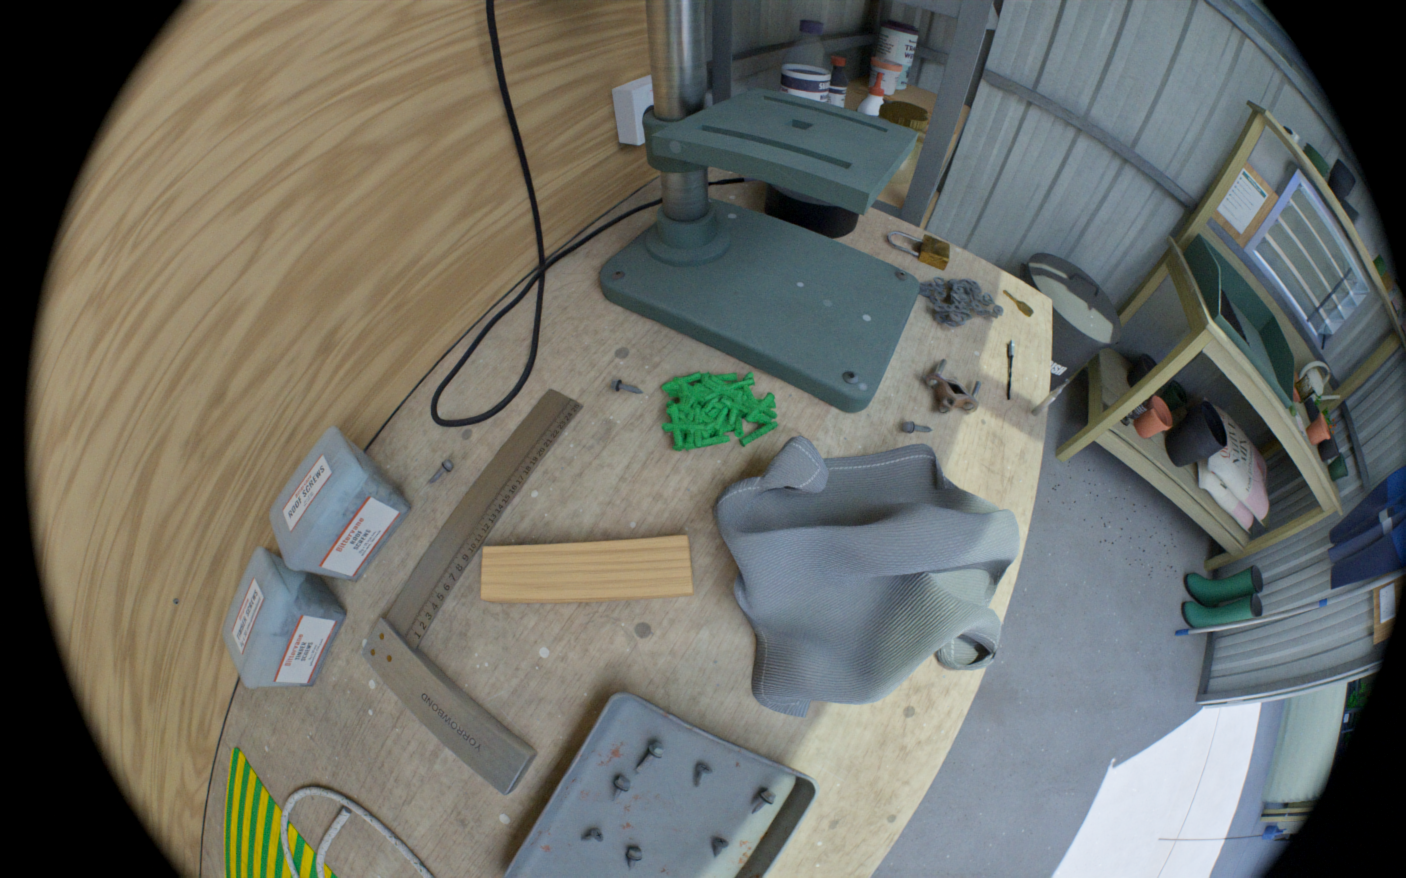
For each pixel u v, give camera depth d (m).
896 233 0.475
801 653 0.238
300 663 0.203
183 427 0.135
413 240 0.288
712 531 0.311
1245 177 0.386
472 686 0.248
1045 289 1.031
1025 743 0.863
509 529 0.308
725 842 0.196
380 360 0.316
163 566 0.119
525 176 0.351
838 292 0.390
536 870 0.177
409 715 0.229
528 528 0.308
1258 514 0.725
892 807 0.209
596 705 0.249
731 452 0.341
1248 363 0.514
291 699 0.209
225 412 0.174
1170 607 0.995
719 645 0.272
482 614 0.275
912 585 0.265
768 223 0.444
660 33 0.211
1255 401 0.545
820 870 0.187
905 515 0.245
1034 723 0.890
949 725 0.237
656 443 0.344
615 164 0.461
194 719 0.120
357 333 0.279
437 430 0.349
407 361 0.348
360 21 0.114
